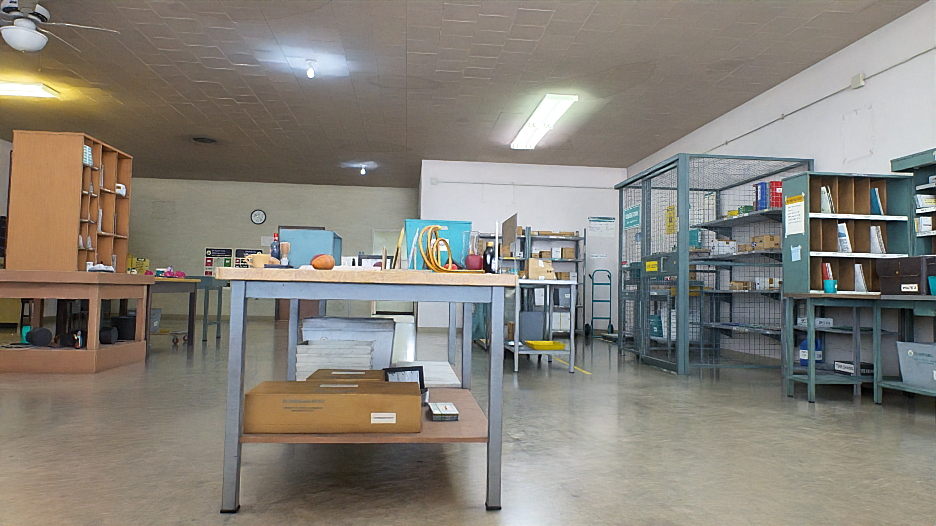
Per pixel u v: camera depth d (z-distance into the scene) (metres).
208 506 2.057
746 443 3.113
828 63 5.836
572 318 5.737
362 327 3.214
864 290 4.457
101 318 8.059
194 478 2.351
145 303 5.966
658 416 3.755
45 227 5.121
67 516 1.944
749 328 5.845
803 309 6.102
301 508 2.057
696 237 8.190
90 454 2.650
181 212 13.396
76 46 5.998
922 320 4.697
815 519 2.064
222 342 8.006
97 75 6.821
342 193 13.752
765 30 5.291
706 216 8.138
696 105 7.409
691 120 8.044
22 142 5.137
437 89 7.030
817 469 2.669
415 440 2.081
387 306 17.881
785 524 2.012
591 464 2.665
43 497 2.111
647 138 9.017
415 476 2.437
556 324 10.459
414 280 2.057
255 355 6.582
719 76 6.418
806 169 6.115
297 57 6.148
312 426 2.106
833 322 5.670
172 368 5.420
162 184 13.387
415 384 2.376
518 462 2.670
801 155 6.199
